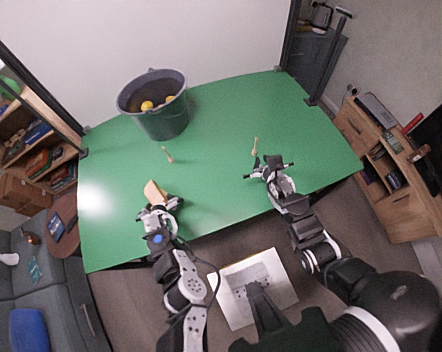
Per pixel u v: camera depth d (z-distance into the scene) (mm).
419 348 105
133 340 1006
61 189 1383
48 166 1090
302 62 1262
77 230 840
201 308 273
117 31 472
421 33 592
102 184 696
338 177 705
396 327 113
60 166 1319
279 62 941
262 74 962
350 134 1312
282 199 514
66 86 547
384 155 1263
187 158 737
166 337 198
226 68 878
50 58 404
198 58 760
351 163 732
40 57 375
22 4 207
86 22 377
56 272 839
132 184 695
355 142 1296
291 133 786
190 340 200
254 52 828
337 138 783
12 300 674
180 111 677
